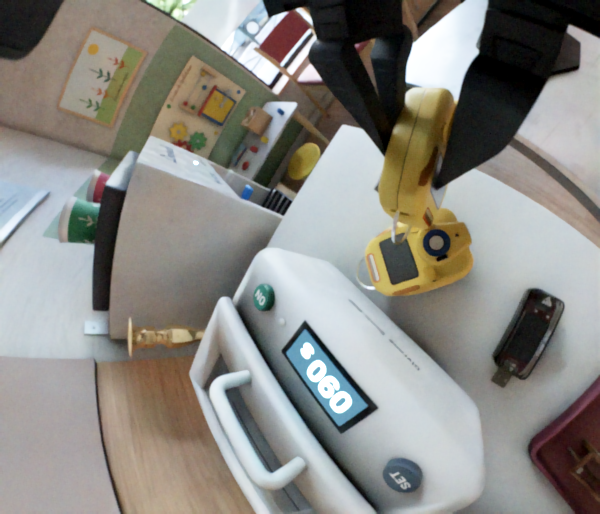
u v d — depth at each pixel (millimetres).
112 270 206
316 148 1167
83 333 229
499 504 72
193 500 146
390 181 96
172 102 892
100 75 528
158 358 305
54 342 177
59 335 191
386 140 97
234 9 753
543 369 91
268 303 122
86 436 121
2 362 82
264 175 1652
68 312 229
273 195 623
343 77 64
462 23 223
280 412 94
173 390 268
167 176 195
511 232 122
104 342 250
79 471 84
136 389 226
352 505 60
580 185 136
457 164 66
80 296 269
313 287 126
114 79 594
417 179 86
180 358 327
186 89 890
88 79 496
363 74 63
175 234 243
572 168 139
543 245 105
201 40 740
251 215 303
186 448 203
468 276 142
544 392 86
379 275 156
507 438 93
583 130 118
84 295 278
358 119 89
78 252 329
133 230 201
